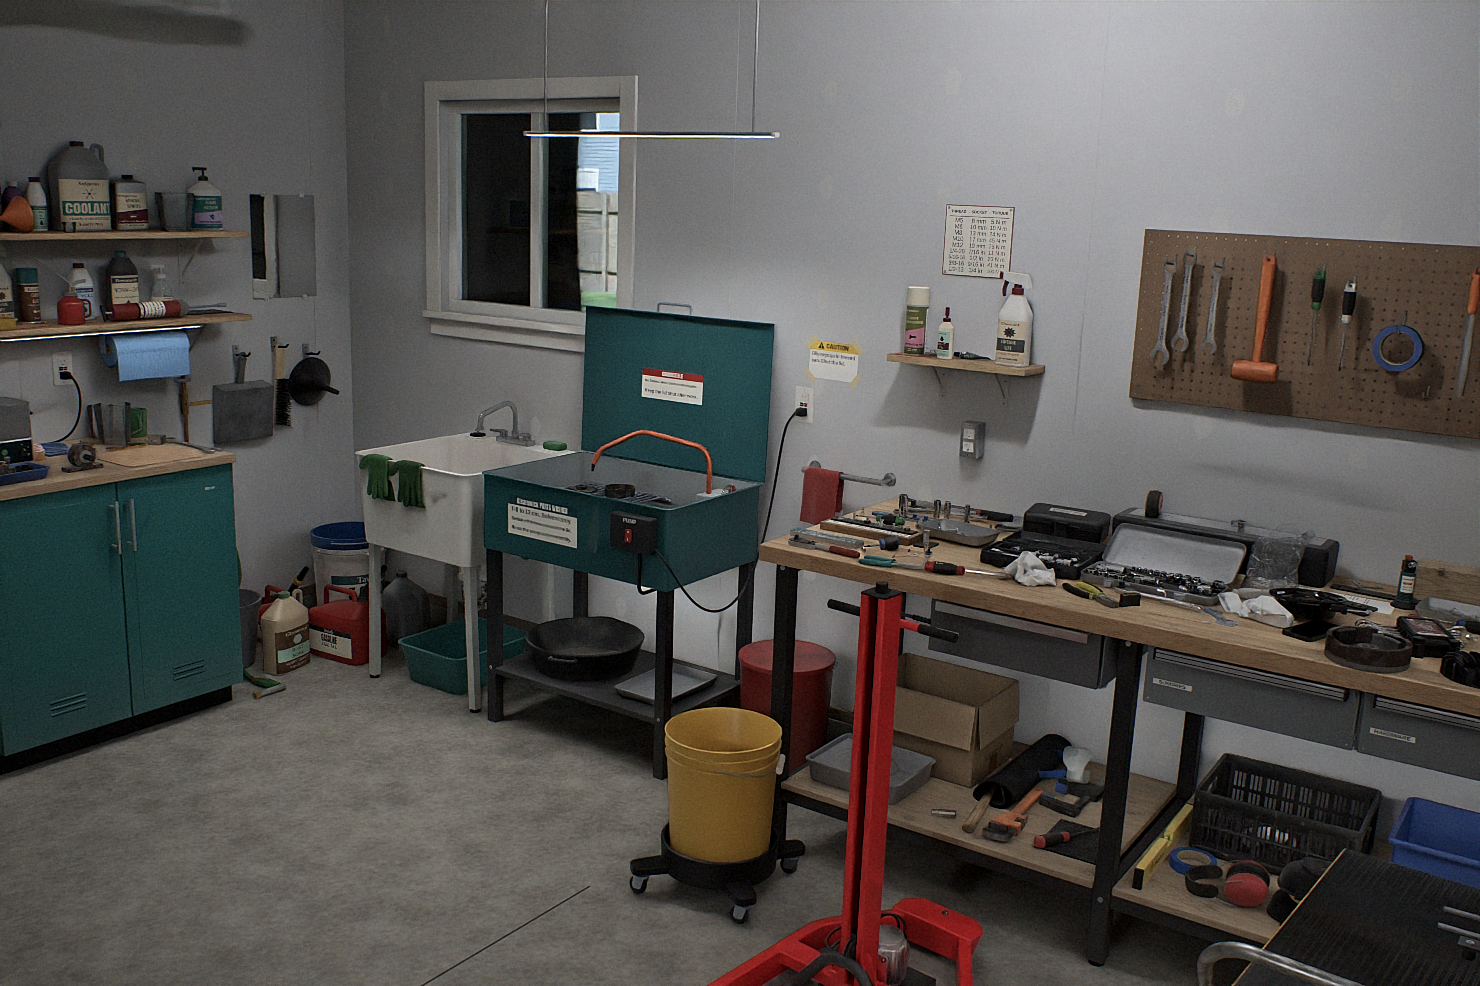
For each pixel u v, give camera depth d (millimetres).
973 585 3257
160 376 4704
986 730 3708
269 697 4755
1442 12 3134
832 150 4134
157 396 4884
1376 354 3264
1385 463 3370
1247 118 3426
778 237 4297
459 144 5118
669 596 4086
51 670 4073
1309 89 3330
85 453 4141
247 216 5077
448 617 5268
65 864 3543
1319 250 3356
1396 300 3295
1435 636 2834
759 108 4260
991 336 3932
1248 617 3056
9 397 4433
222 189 4971
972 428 3957
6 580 3914
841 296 4200
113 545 4172
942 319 4014
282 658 4954
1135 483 3755
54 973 3054
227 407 5062
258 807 3918
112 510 4163
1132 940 3374
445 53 5004
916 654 4253
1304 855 3227
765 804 3451
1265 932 3012
